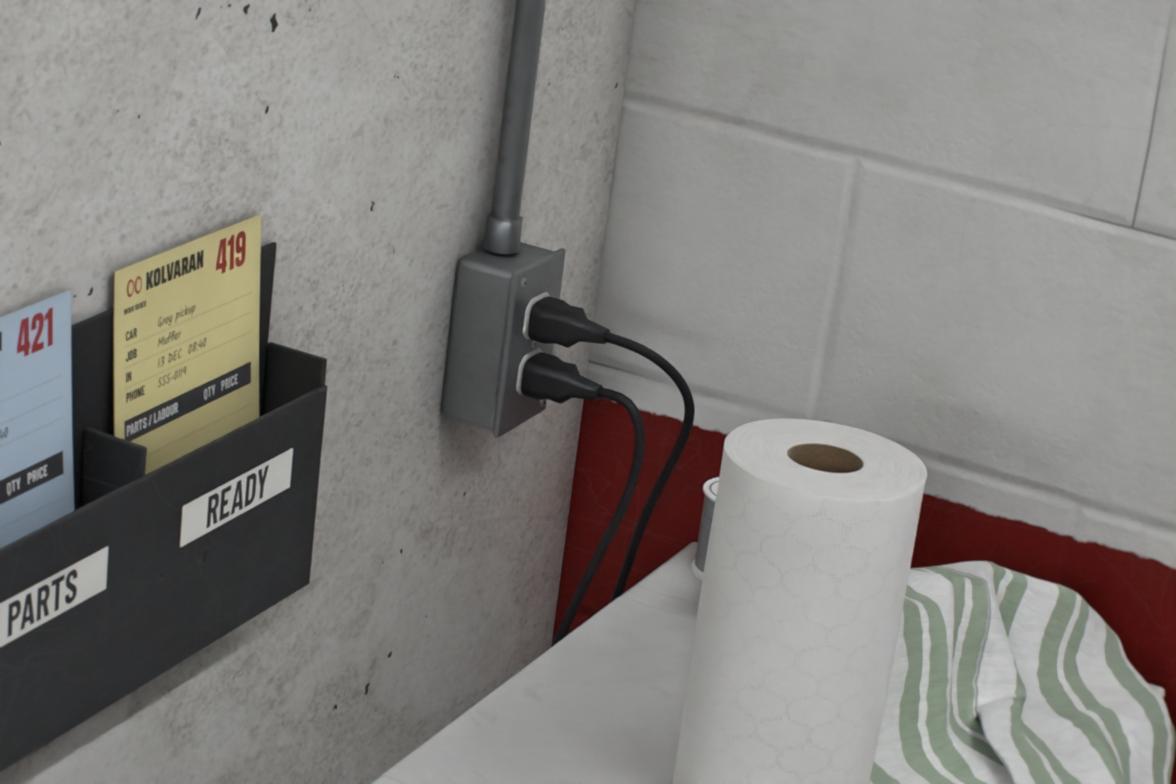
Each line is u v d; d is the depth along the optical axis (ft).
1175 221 5.794
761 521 4.675
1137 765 5.506
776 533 4.664
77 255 4.462
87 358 4.543
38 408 4.428
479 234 5.822
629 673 5.597
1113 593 6.095
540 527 6.553
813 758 4.804
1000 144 5.932
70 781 4.877
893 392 6.213
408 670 6.086
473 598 6.305
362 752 5.980
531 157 5.954
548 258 5.804
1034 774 5.279
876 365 6.215
